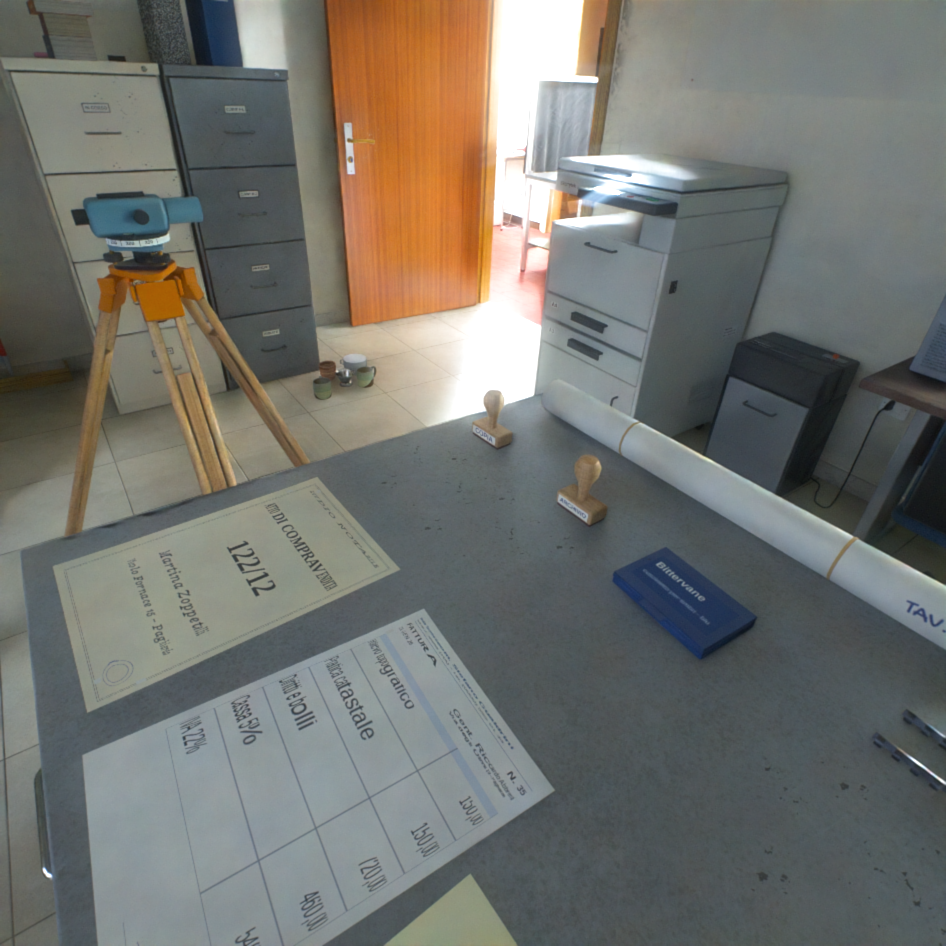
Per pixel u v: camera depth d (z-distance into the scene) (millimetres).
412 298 3773
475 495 753
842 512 2240
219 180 2414
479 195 3678
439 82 3215
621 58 2624
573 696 513
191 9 2352
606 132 2803
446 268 3802
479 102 3391
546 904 382
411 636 560
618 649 557
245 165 2442
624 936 370
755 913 383
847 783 458
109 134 2118
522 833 418
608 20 2608
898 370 1539
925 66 1793
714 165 2198
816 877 402
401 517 710
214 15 2268
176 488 2200
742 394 2263
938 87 1782
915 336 2020
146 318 1152
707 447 2473
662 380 2292
